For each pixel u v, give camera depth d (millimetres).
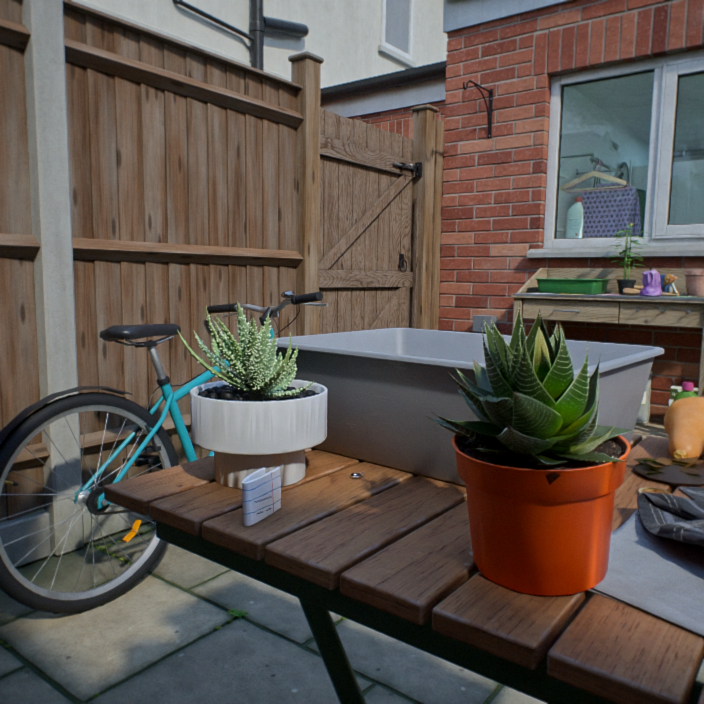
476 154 3679
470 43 3639
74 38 2033
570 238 3470
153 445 1892
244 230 2683
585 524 405
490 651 378
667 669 340
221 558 600
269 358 616
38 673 1483
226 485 627
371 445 703
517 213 3556
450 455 635
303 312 2956
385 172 3505
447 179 3801
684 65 3036
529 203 3509
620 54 3161
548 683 408
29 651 1561
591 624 384
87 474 2193
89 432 2188
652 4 3058
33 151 1936
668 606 402
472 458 416
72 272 2034
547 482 391
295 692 1419
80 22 2046
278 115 2740
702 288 2827
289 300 2252
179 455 2500
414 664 1528
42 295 1980
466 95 3681
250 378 632
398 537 519
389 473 676
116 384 2256
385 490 636
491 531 425
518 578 418
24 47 1903
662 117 3114
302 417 606
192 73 2400
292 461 632
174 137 2362
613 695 335
